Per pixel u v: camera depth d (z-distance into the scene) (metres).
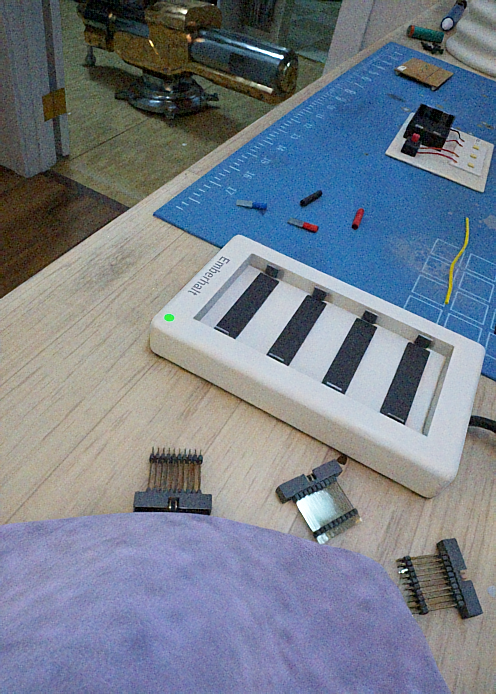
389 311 0.233
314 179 0.340
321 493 0.186
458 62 0.602
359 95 0.456
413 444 0.186
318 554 0.169
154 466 0.186
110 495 0.176
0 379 0.199
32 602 0.110
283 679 0.118
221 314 0.224
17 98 1.512
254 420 0.206
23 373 0.203
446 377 0.211
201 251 0.273
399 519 0.189
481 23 0.577
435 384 0.218
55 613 0.099
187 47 1.946
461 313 0.273
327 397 0.193
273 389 0.195
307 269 0.243
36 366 0.206
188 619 0.103
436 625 0.165
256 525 0.178
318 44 3.233
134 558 0.128
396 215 0.328
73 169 1.804
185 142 2.068
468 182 0.371
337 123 0.406
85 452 0.185
